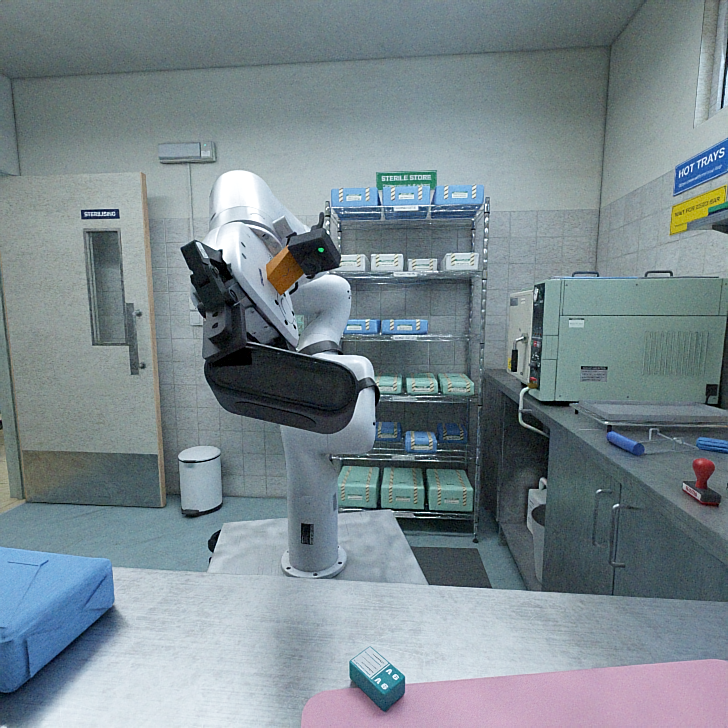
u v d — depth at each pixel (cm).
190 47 229.0
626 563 92.4
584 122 233.8
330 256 36.7
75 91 257.2
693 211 160.2
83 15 204.5
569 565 123.7
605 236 231.2
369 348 260.4
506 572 198.3
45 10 201.2
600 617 44.9
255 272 34.2
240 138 251.7
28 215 247.6
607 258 229.0
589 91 231.6
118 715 33.9
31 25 211.6
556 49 230.5
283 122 248.3
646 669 37.8
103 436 261.1
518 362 176.6
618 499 96.1
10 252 251.5
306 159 249.8
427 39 222.3
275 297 36.3
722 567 64.8
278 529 92.0
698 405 130.7
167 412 278.0
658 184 183.3
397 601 47.4
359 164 247.4
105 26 212.3
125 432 259.4
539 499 199.7
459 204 203.7
